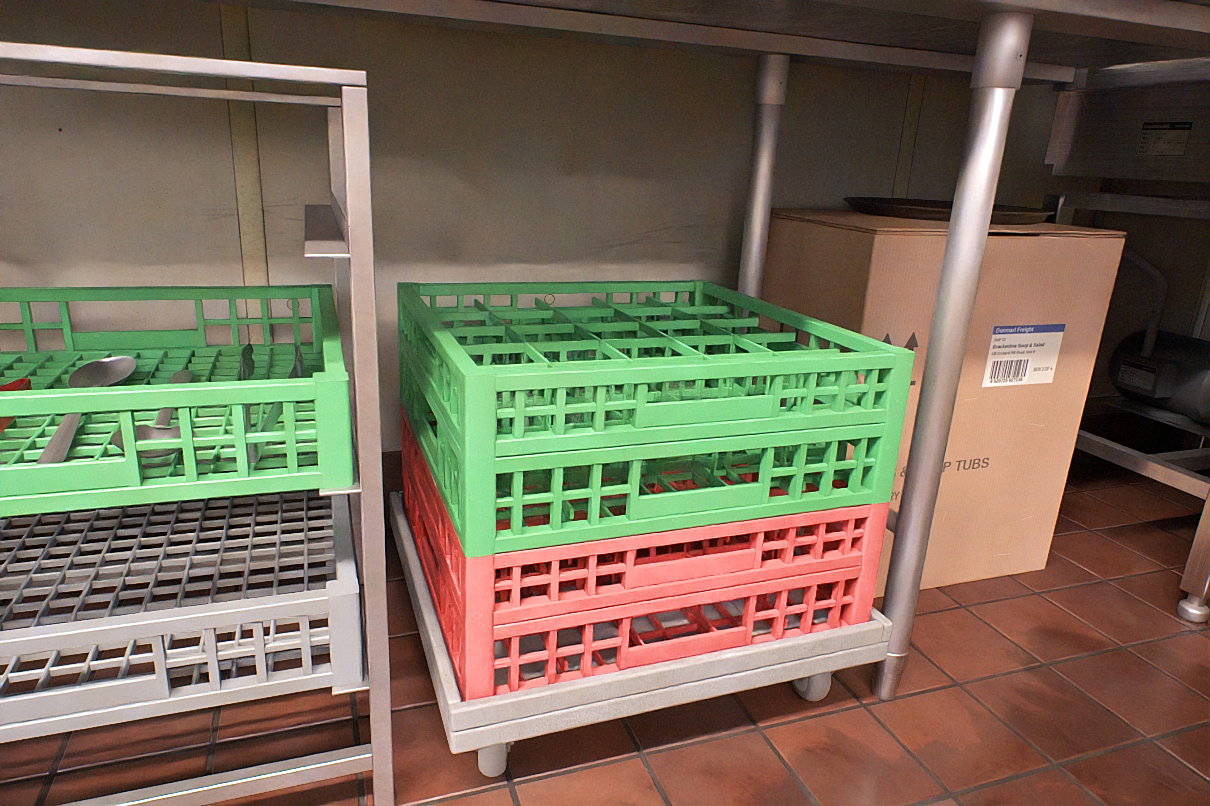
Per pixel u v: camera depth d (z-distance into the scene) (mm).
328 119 1052
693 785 897
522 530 776
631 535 814
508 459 736
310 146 1225
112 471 648
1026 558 1402
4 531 1008
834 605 951
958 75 1355
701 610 953
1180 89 1268
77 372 919
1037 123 1679
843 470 976
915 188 1625
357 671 774
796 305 1281
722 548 998
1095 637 1227
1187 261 1958
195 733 938
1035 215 1274
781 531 1025
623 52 1343
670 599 854
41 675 756
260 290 1089
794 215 1274
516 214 1364
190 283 1226
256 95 1015
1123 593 1361
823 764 939
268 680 751
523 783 890
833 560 922
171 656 793
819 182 1545
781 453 933
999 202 1708
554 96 1327
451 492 821
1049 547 1415
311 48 1186
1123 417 2042
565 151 1360
